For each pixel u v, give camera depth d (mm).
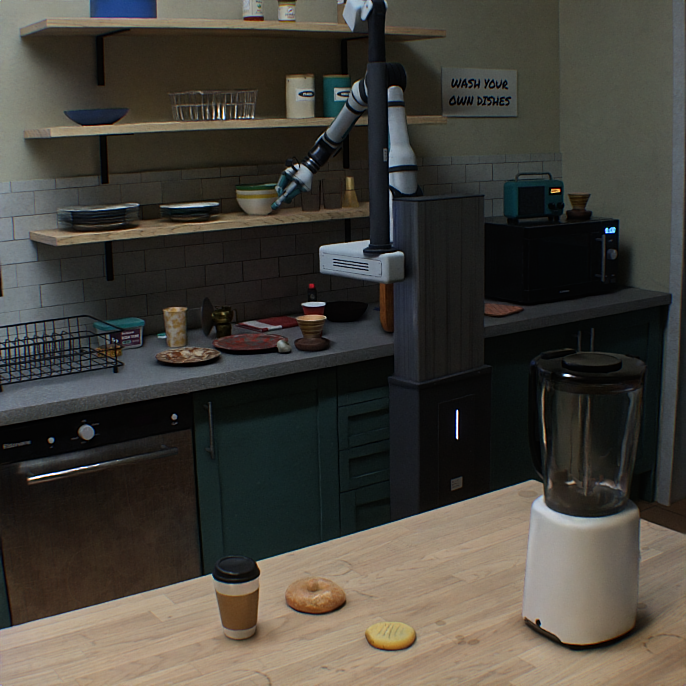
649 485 4273
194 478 2951
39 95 3120
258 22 3214
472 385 2849
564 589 1330
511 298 3901
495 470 3696
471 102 4142
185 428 2914
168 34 3263
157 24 3015
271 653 1357
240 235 3612
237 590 1368
